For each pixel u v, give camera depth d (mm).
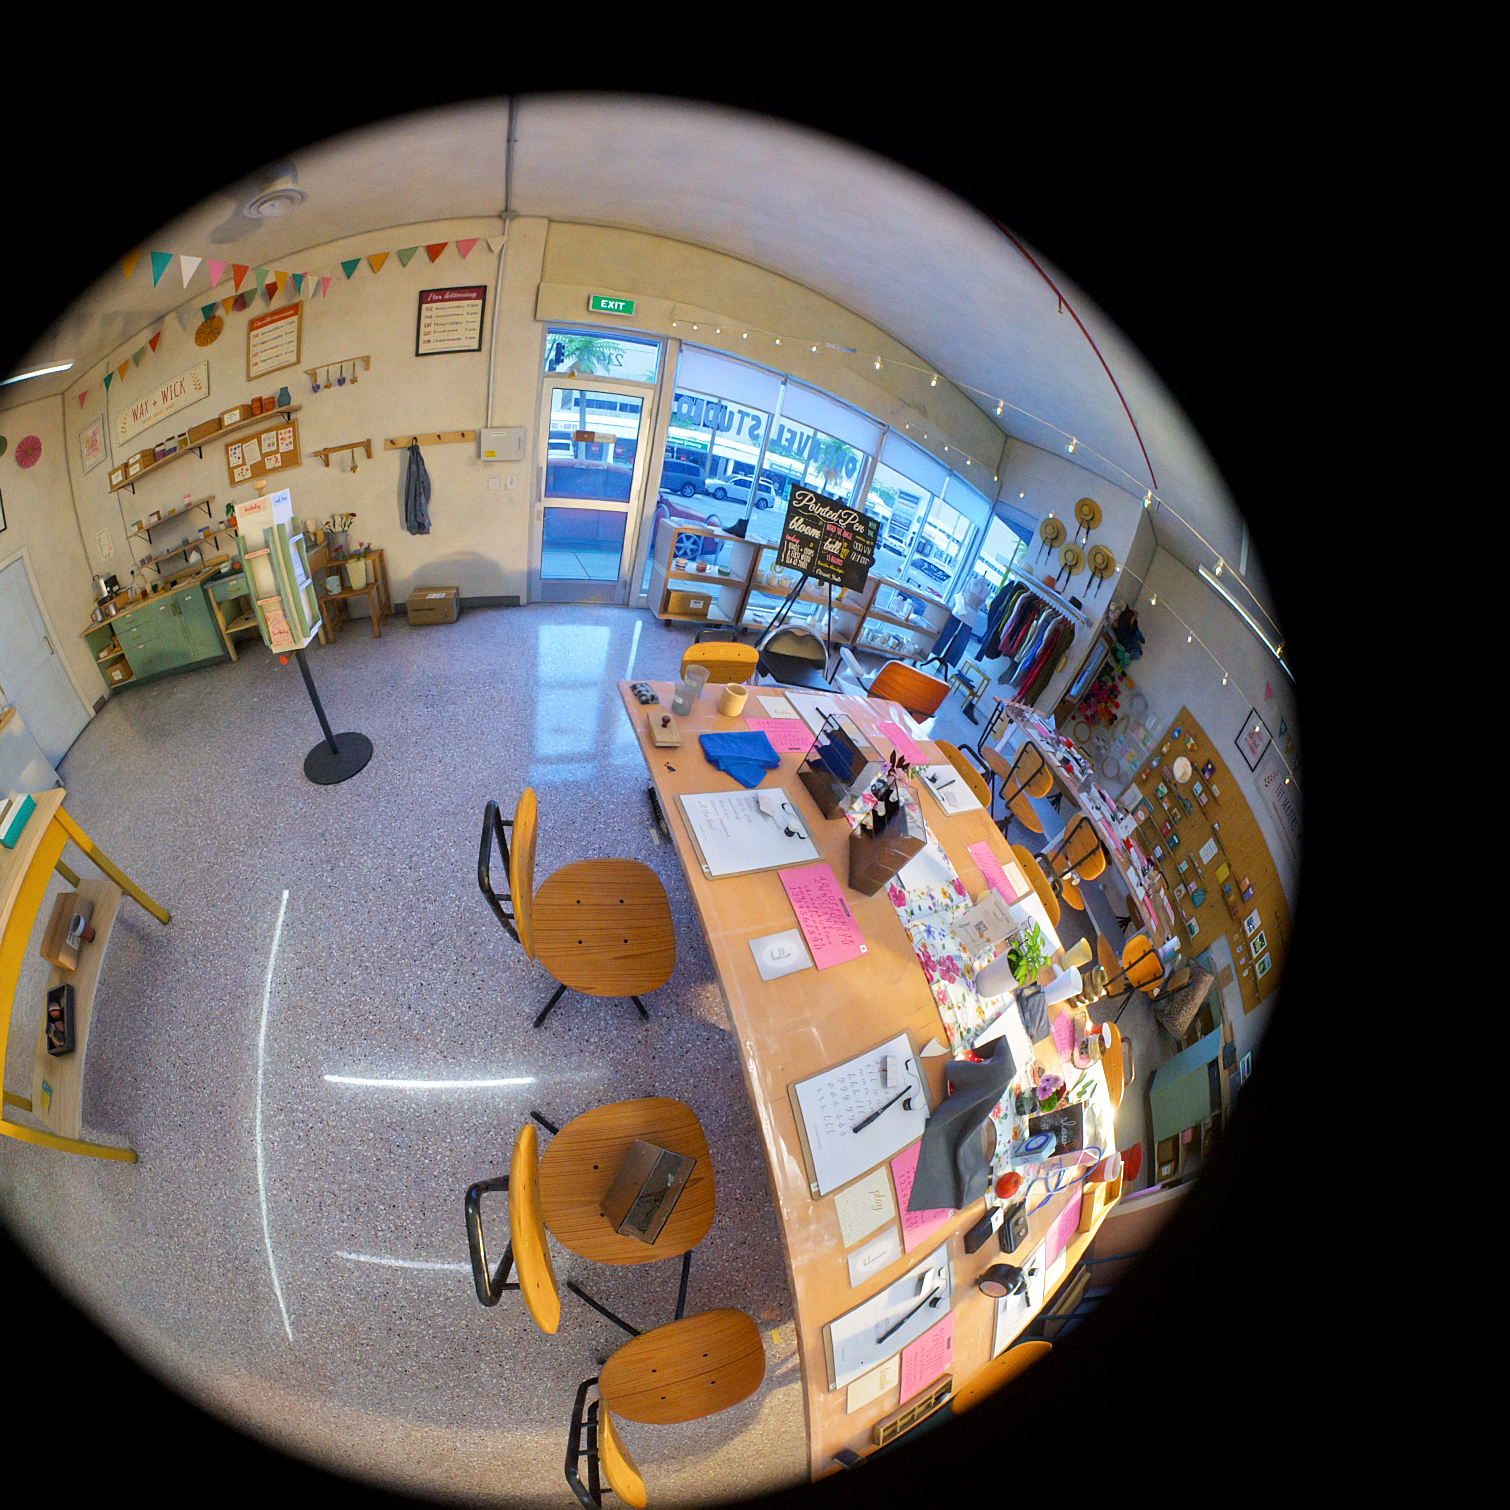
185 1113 750
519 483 2611
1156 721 1355
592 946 1027
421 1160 913
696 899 806
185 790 1745
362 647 2840
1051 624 2057
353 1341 339
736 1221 817
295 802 1790
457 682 2553
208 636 2443
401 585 3094
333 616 3141
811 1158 457
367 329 1279
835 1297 246
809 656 1825
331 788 1874
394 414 1937
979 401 1417
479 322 1463
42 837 555
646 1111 747
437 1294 579
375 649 2819
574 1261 728
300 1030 1119
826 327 1414
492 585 3279
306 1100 958
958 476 2348
